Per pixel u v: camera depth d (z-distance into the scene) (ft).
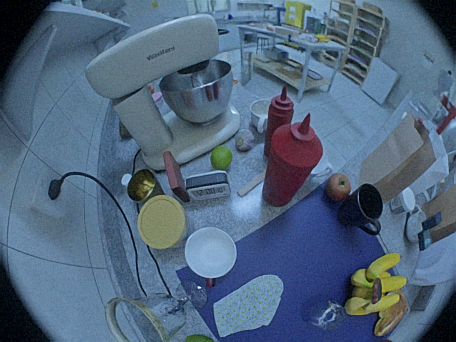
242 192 1.199
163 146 1.348
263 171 1.280
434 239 0.483
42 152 0.450
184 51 0.776
